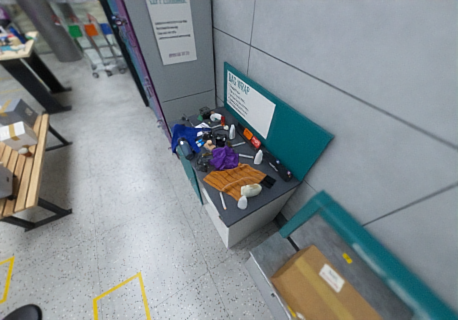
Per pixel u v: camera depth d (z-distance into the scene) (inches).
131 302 53.41
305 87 32.76
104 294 54.43
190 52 53.37
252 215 42.32
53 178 82.19
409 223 26.45
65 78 150.21
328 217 22.93
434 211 23.14
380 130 24.83
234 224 39.00
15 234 65.17
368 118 25.55
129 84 147.14
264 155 47.46
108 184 81.09
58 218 69.35
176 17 45.41
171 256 62.16
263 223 62.49
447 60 17.28
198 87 63.44
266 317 52.23
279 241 38.30
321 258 29.37
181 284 56.85
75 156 91.77
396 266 18.69
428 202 23.32
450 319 15.95
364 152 28.05
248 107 50.45
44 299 53.15
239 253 63.61
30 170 63.80
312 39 28.02
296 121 36.30
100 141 99.98
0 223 67.63
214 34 53.33
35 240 64.05
